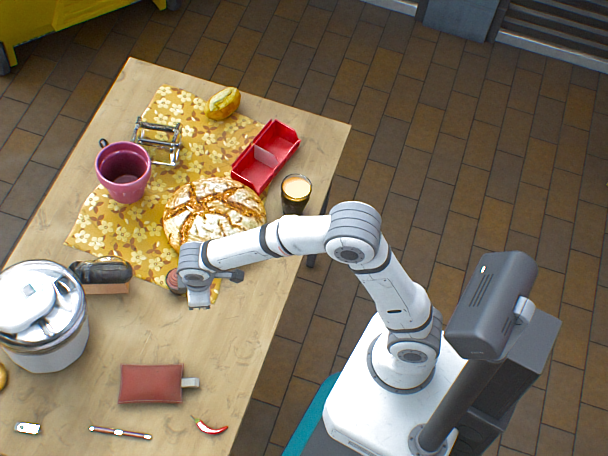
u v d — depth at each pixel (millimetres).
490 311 1293
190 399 1986
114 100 2431
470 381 1525
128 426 1937
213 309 2114
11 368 1982
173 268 2162
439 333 1829
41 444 1896
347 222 1515
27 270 1841
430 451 1862
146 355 2032
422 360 1834
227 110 2397
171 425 1949
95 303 2091
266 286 2163
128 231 2207
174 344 2054
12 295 1805
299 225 1563
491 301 1304
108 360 2016
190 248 1723
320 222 1552
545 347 1635
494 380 1708
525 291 1334
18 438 1898
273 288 2162
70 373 1990
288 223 1570
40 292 1820
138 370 1973
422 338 1789
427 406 1942
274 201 2303
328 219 1549
